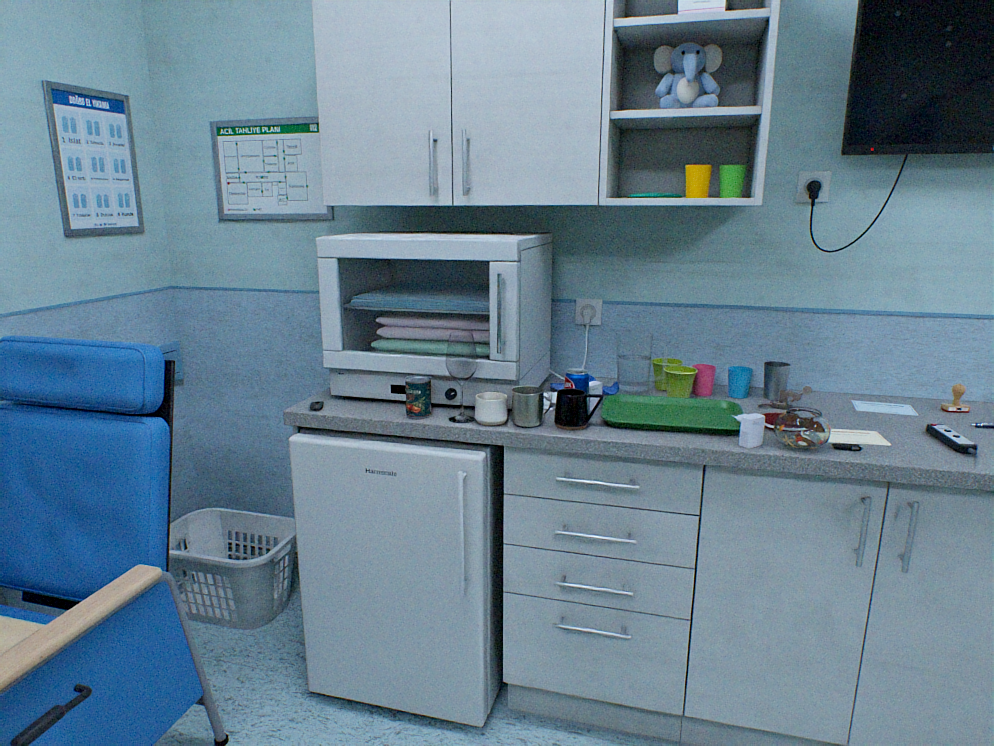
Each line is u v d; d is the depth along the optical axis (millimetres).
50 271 2119
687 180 1797
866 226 1939
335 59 1908
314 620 2000
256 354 2602
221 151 2432
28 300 2054
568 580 1817
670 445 1615
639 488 1701
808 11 1853
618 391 2077
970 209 1859
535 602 1860
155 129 2491
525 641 1899
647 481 1691
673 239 2091
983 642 1562
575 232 2167
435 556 1833
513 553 1843
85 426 1716
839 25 1841
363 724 2001
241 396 2667
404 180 1937
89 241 2251
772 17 1597
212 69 2373
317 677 2050
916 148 1787
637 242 2122
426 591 1868
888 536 1564
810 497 1592
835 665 1671
